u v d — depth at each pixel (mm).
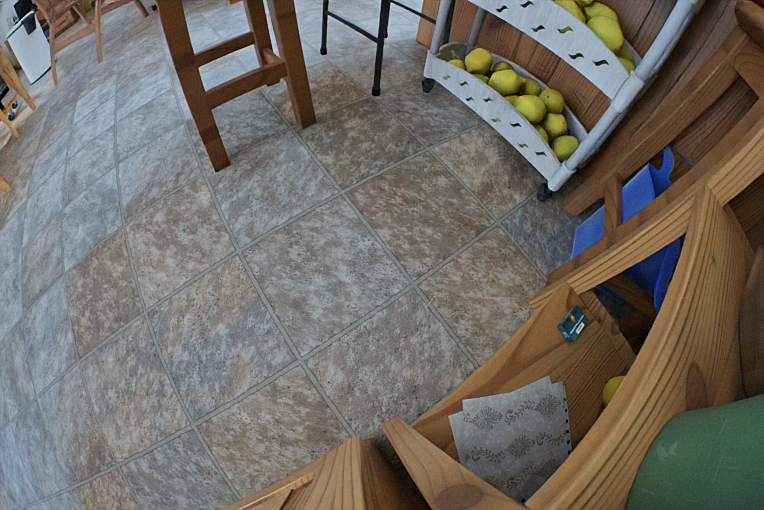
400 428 369
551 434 340
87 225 556
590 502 75
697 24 232
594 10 344
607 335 415
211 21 1045
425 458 217
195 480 371
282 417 451
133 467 350
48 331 421
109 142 681
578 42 373
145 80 826
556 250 639
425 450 236
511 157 750
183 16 329
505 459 325
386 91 820
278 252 580
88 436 348
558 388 371
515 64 686
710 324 114
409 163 703
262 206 621
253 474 398
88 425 360
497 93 596
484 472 316
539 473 313
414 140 738
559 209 693
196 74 435
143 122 721
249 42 638
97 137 691
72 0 664
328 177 666
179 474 370
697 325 113
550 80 664
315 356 503
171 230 577
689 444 60
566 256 635
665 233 257
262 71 537
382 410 473
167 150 674
